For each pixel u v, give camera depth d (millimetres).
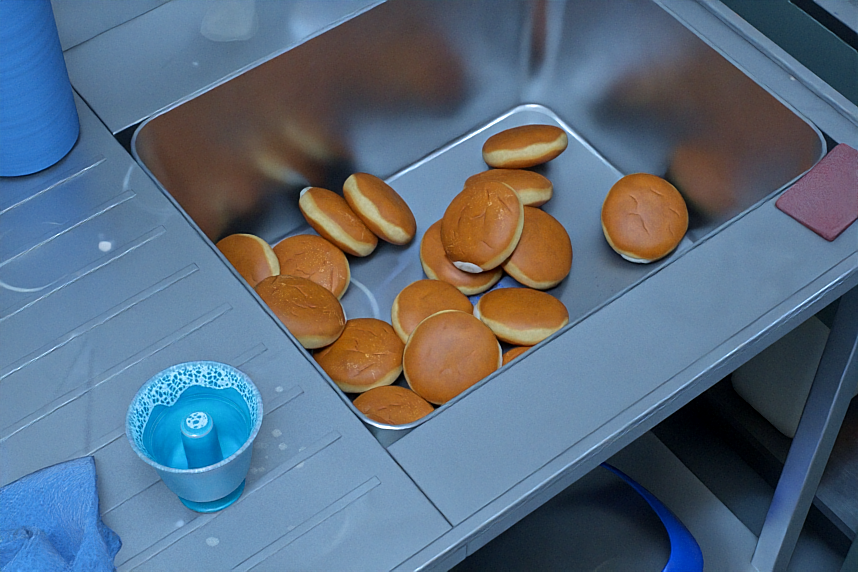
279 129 1472
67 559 1077
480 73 1621
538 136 1581
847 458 2059
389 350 1438
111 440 1143
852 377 1514
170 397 1090
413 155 1635
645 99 1544
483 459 1139
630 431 1159
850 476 2042
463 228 1488
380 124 1566
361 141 1564
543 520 1869
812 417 1577
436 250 1525
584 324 1218
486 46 1599
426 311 1456
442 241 1509
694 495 1894
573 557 1839
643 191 1553
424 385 1413
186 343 1202
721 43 1423
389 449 1144
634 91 1553
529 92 1688
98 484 1122
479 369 1415
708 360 1188
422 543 1095
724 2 1560
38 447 1141
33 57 1226
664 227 1543
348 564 1084
